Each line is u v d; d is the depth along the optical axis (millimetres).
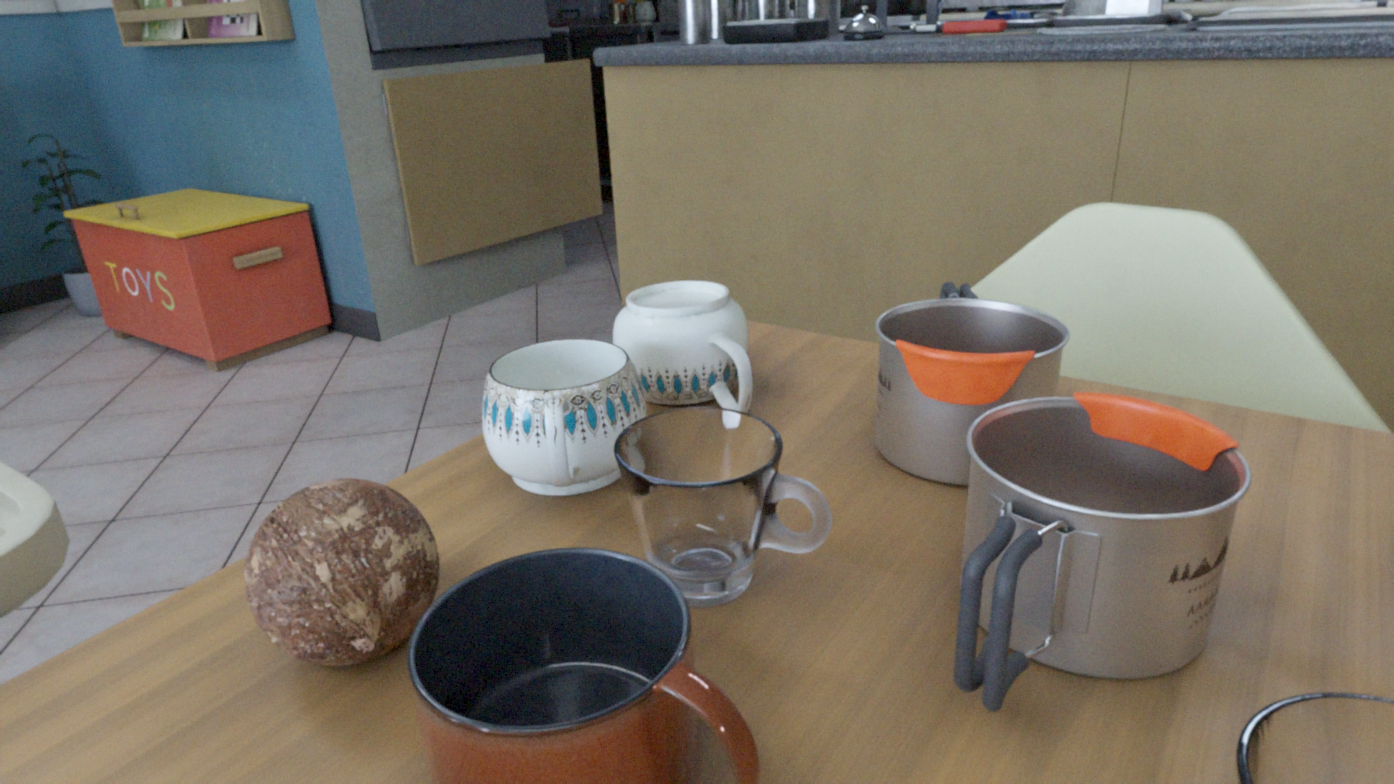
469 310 3145
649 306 521
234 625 344
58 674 322
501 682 295
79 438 2293
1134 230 619
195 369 2725
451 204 2964
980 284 703
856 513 397
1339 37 1328
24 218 3401
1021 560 254
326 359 2751
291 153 2811
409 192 2830
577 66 3267
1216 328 594
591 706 286
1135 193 1583
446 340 2860
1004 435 345
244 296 2694
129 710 303
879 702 289
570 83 3258
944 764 265
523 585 289
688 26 2064
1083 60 1539
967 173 1743
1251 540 363
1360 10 1551
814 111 1885
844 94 1833
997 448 345
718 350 497
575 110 3305
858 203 1900
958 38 1695
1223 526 278
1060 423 348
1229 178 1493
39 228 3447
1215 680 291
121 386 2623
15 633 1547
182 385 2606
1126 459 344
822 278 2014
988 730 276
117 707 304
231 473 2069
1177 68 1481
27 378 2724
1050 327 431
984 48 1620
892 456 432
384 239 2821
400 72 2755
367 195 2740
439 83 2831
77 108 3476
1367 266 1425
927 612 330
